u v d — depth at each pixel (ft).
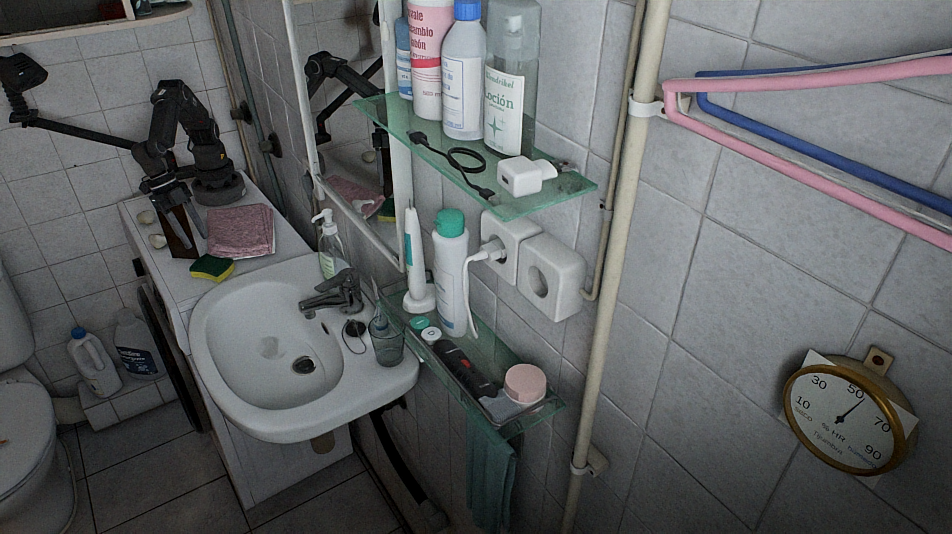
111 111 6.144
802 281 1.616
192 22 6.148
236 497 6.662
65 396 7.401
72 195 6.333
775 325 1.734
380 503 6.614
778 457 1.886
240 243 5.342
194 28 6.185
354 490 6.736
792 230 1.592
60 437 7.259
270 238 5.428
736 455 2.034
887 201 1.246
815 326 1.629
